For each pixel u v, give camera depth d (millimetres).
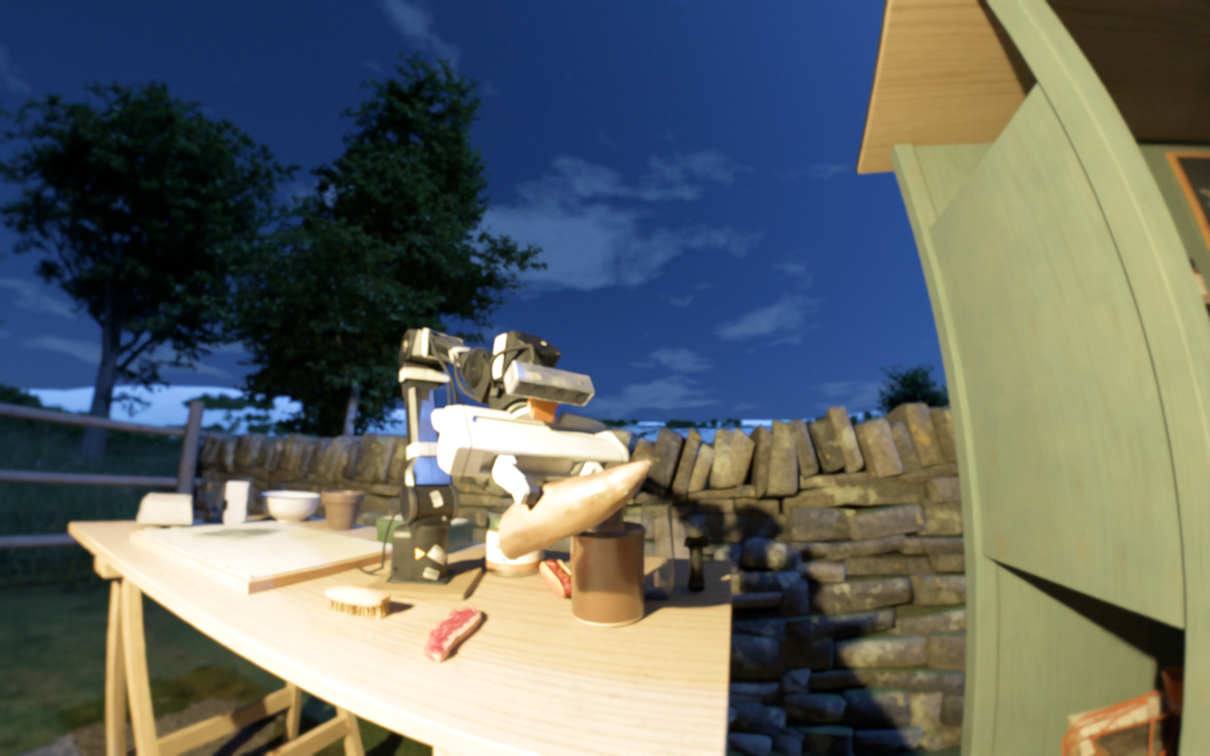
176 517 650
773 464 1296
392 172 5822
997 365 579
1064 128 352
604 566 466
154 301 9281
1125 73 544
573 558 491
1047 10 344
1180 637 438
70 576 1473
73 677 828
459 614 453
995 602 580
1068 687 499
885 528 1160
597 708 283
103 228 7782
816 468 1278
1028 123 422
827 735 972
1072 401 410
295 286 4778
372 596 439
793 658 1097
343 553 647
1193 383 233
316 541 710
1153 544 274
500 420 400
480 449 339
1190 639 205
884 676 1014
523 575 661
